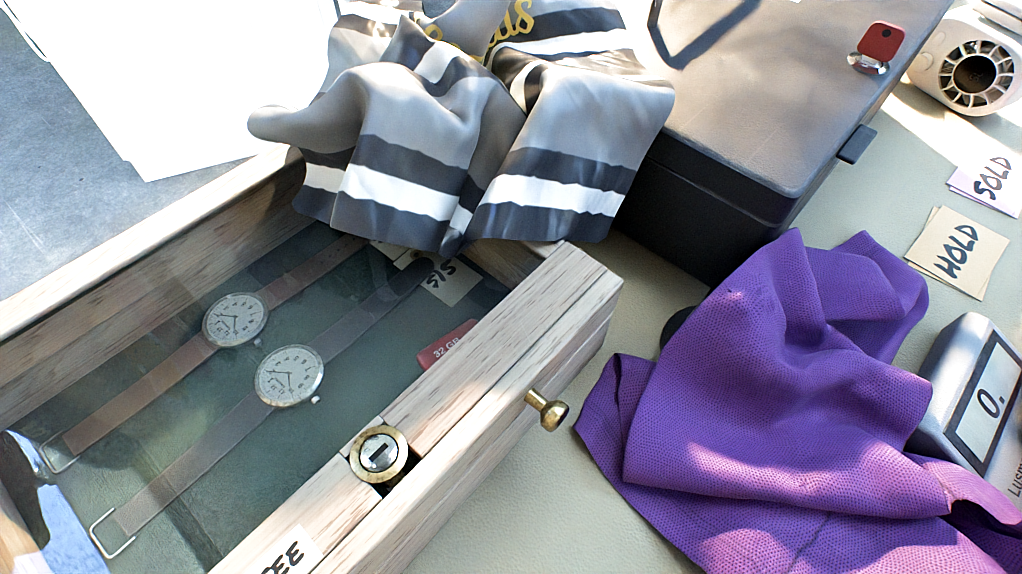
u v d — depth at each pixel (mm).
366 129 260
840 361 297
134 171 1474
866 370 299
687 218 353
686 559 282
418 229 281
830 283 362
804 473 274
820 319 328
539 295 286
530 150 276
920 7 410
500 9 303
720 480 278
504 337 271
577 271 296
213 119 1393
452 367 261
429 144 270
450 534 287
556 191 299
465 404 250
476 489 300
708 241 353
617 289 291
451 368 260
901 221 425
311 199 322
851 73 357
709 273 370
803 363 296
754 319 295
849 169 459
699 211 342
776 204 301
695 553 274
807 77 353
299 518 220
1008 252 409
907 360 353
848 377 298
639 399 323
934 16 402
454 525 289
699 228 351
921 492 259
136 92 1271
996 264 402
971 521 273
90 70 1195
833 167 434
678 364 313
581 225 320
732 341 296
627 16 393
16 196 1411
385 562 239
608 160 311
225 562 210
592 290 289
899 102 516
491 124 302
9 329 268
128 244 300
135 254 297
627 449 295
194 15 1199
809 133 320
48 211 1383
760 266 313
